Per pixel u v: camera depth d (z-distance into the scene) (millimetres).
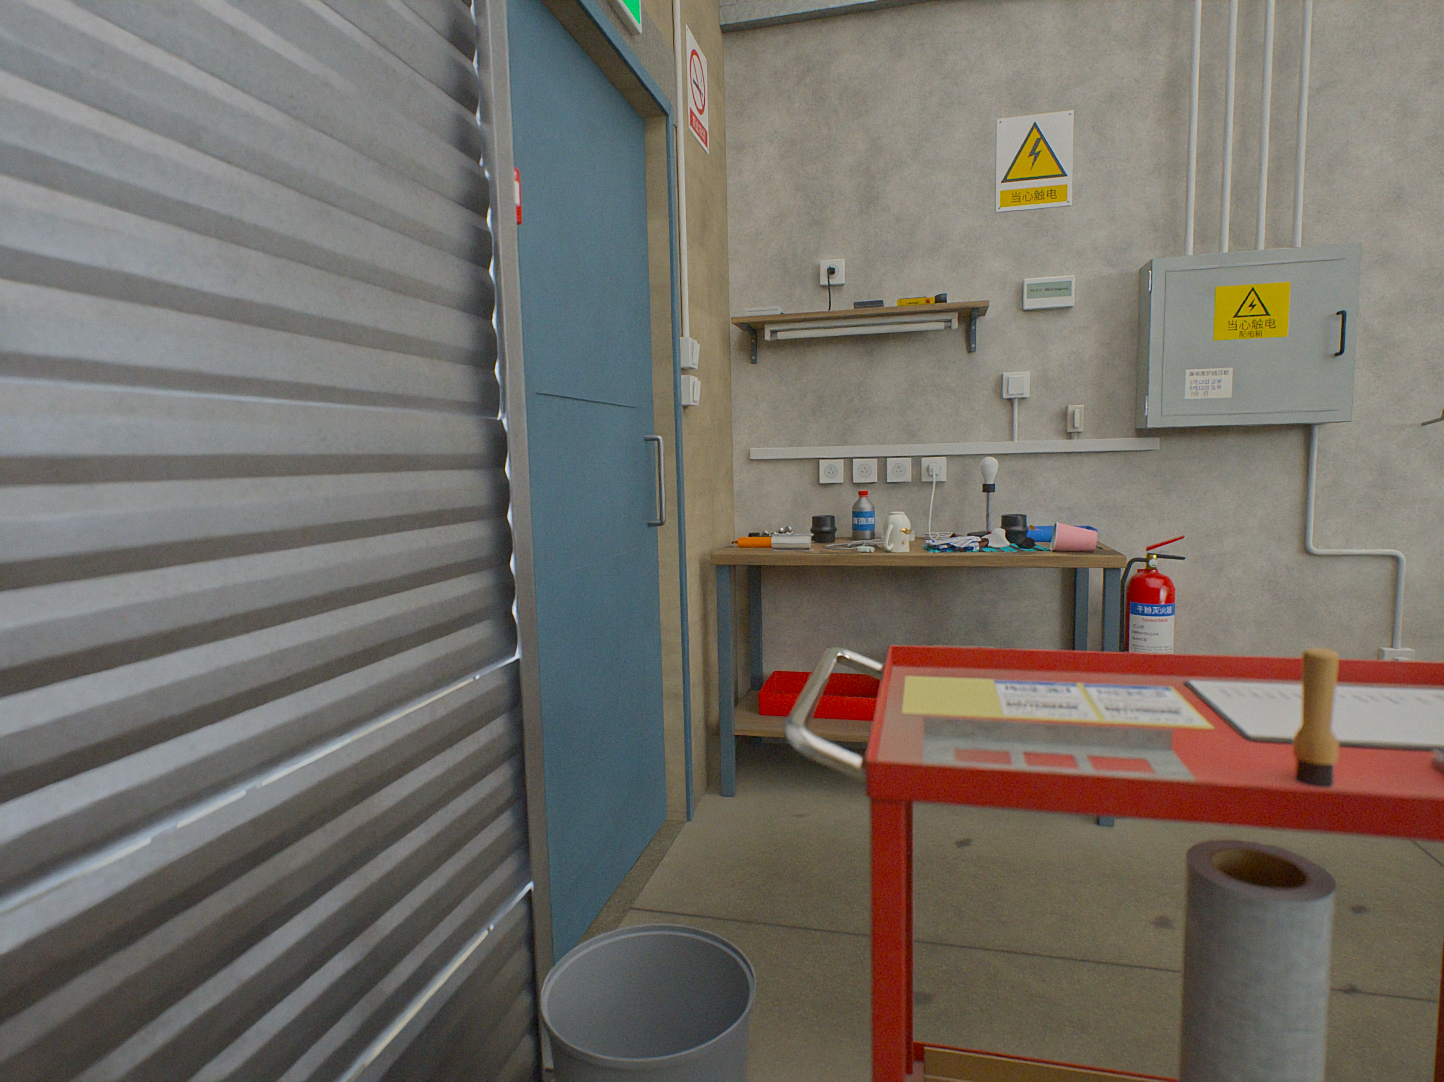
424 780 1103
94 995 667
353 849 966
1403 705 937
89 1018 662
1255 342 2521
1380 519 2631
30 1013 624
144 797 718
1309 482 2651
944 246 2856
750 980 1232
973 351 2853
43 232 644
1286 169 2589
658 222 2351
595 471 1988
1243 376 2539
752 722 2767
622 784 2157
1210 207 2651
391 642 1049
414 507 1093
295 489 892
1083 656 1118
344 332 980
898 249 2894
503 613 1334
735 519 3142
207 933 770
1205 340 2553
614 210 2093
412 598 1096
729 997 1300
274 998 853
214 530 788
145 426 718
